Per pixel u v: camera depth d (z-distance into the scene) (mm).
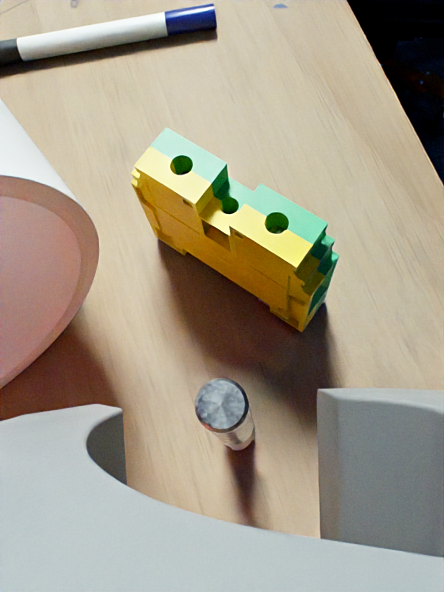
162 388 211
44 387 215
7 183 130
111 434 77
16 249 210
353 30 254
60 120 252
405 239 222
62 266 194
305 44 254
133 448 205
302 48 254
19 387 216
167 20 252
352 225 225
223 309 219
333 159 235
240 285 210
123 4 270
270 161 237
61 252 191
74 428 66
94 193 239
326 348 211
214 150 241
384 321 212
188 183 166
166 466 202
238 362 212
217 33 260
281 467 199
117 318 221
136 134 246
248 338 214
